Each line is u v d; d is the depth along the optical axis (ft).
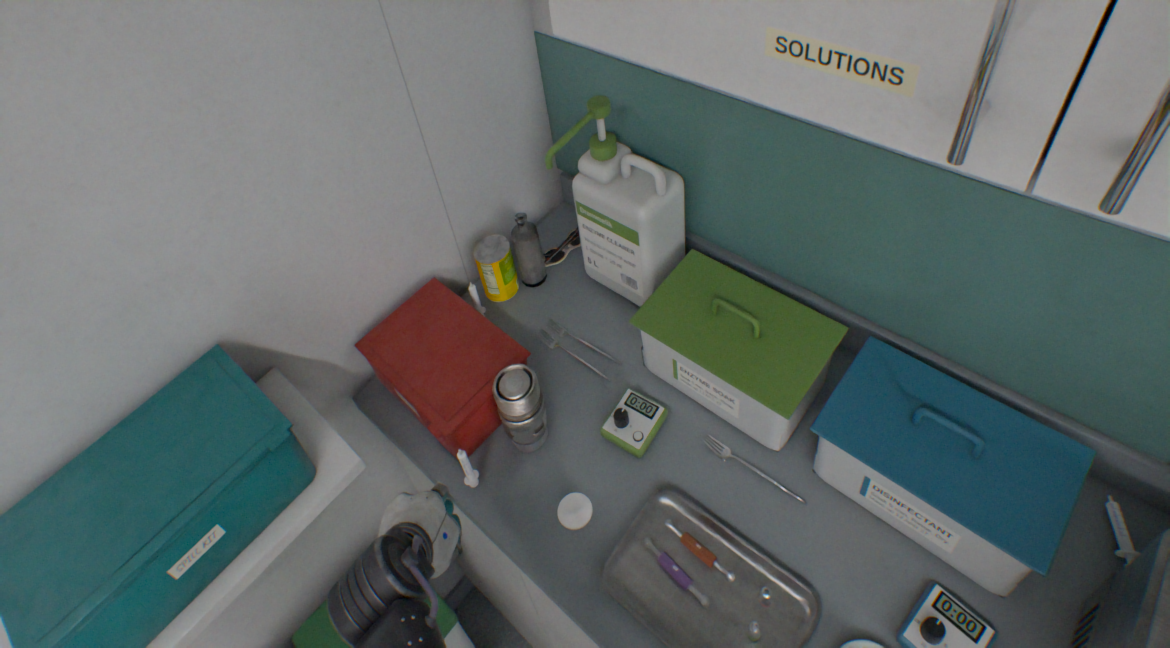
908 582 2.930
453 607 6.094
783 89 1.891
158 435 2.896
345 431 4.229
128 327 2.945
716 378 3.371
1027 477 2.752
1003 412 2.951
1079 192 1.503
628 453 3.548
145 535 2.582
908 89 1.636
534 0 4.011
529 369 3.430
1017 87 1.467
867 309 3.542
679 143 3.826
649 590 3.068
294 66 3.075
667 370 3.692
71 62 2.437
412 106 3.677
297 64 3.082
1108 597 2.466
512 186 4.579
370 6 3.254
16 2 2.269
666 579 3.088
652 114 3.845
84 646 2.473
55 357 2.768
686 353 3.419
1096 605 2.547
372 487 4.639
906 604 2.875
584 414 3.748
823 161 3.199
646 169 3.625
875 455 2.910
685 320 3.560
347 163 3.494
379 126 3.560
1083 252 2.598
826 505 3.206
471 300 4.461
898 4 1.540
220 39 2.787
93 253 2.727
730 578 3.001
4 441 2.747
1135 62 1.305
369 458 4.501
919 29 1.540
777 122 3.258
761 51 1.870
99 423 3.009
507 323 4.279
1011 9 1.271
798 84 1.847
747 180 3.619
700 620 2.951
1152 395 2.741
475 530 4.062
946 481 2.790
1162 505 2.953
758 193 3.617
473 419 3.530
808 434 3.461
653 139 3.962
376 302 4.020
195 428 2.890
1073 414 3.039
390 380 3.686
